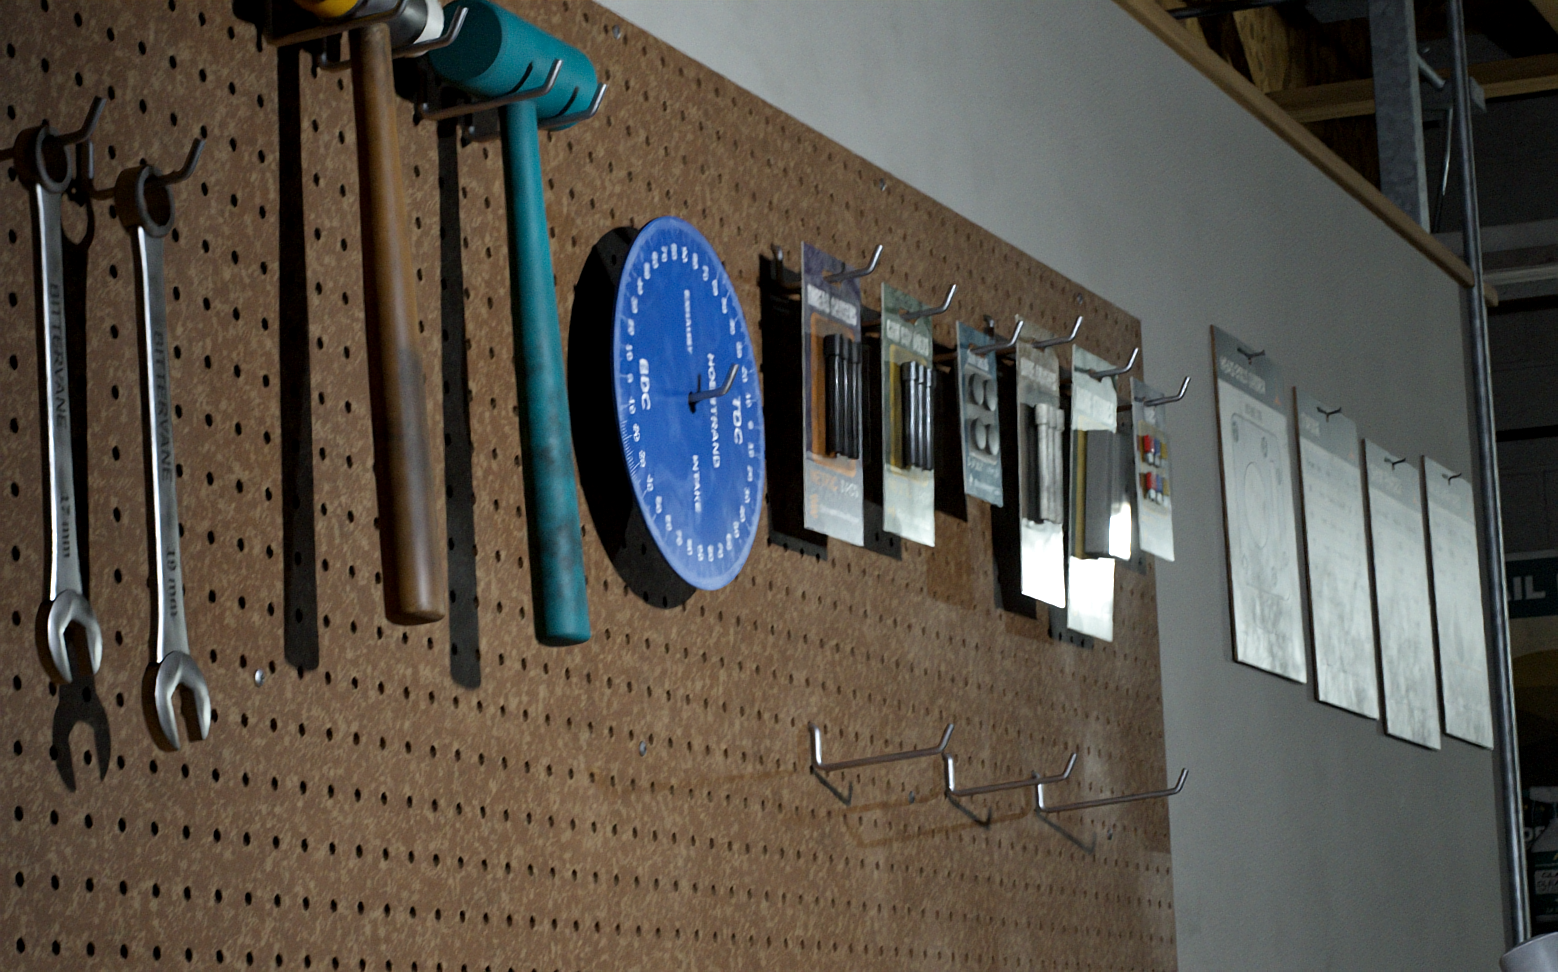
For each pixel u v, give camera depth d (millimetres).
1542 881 7379
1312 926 3433
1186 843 3103
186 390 1700
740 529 2176
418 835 1858
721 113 2298
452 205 1958
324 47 1836
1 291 1573
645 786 2104
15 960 1534
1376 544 3773
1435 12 7644
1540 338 7668
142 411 1599
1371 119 7613
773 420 2325
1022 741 2688
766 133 2361
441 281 1944
